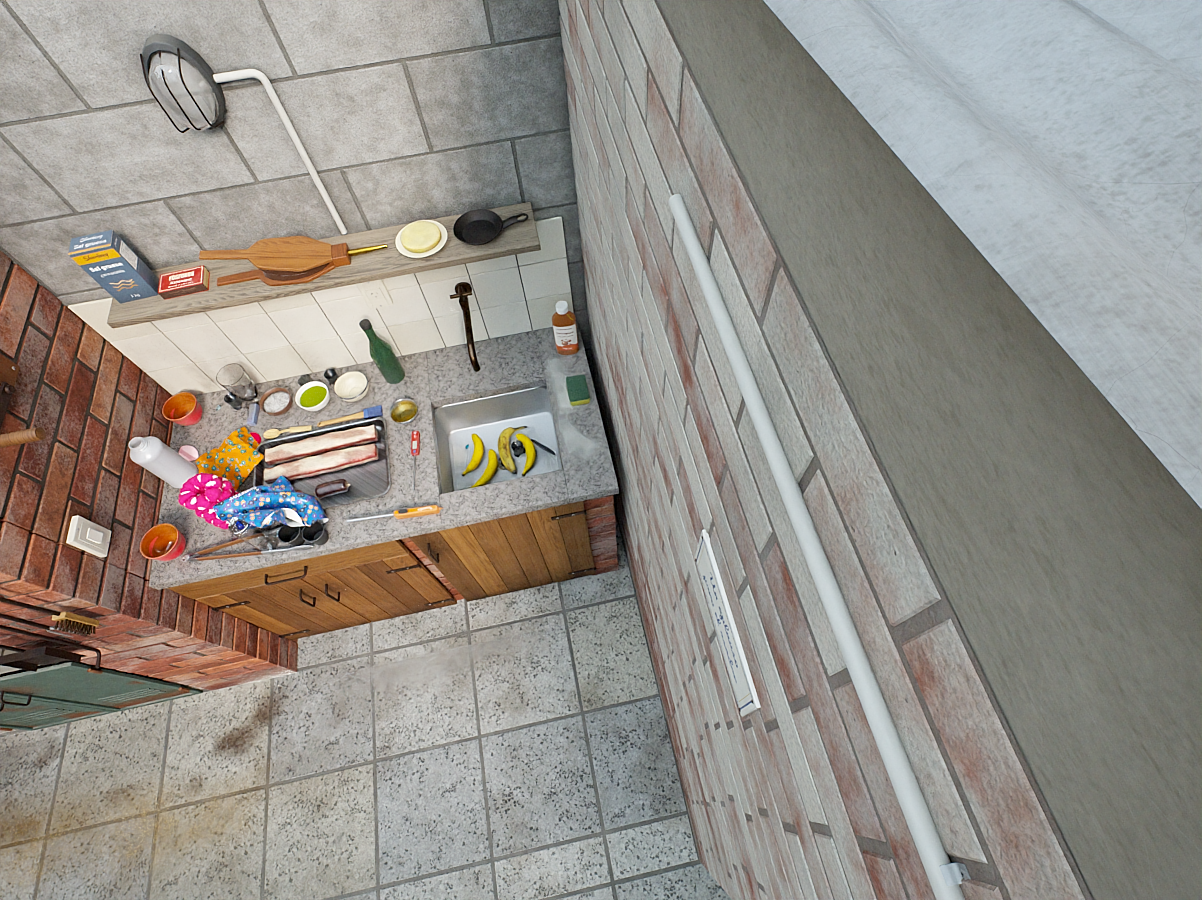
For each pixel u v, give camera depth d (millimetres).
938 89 208
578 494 1829
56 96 1237
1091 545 219
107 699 2255
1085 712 238
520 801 2240
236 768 2334
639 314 1062
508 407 2130
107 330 1754
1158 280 157
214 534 1819
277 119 1361
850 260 342
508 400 2094
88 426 1656
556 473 1866
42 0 1103
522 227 1636
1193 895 207
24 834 2258
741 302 528
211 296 1565
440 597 2411
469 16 1265
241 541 1790
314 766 2323
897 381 321
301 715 2413
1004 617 274
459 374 2058
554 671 2451
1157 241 184
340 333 1953
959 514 291
